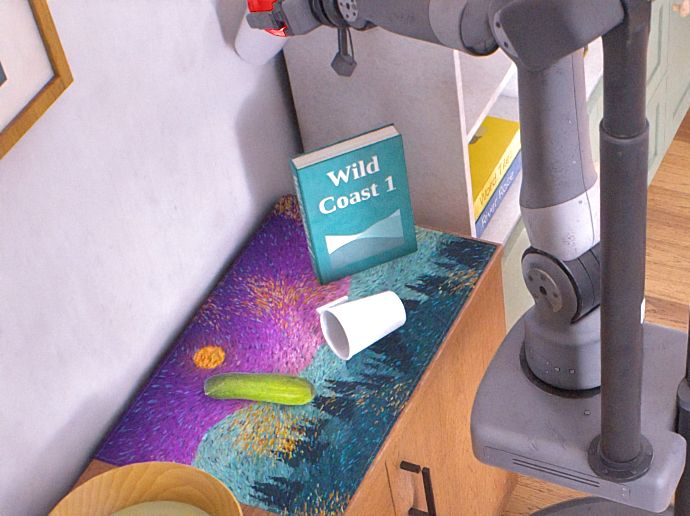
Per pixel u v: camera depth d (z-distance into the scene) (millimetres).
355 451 2097
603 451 1903
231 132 2273
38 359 1957
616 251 1606
